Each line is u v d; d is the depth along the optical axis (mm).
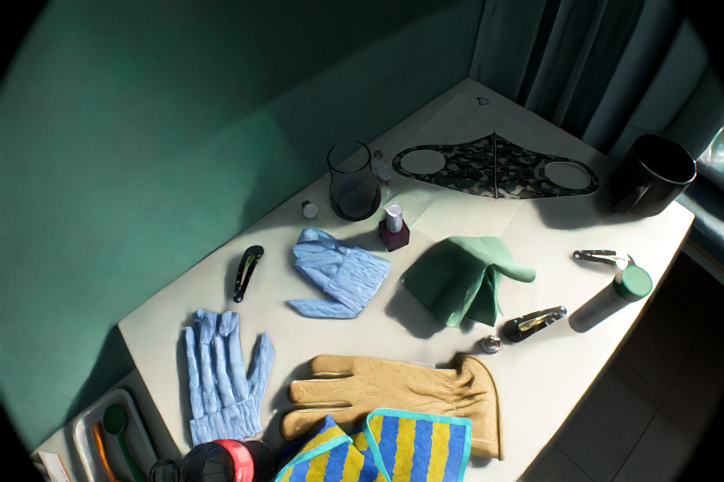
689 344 1129
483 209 491
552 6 519
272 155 456
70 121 266
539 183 506
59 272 341
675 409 1022
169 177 372
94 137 289
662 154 448
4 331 323
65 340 398
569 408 350
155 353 416
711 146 648
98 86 266
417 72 550
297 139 468
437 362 388
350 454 311
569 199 490
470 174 524
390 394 351
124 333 433
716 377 1047
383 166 548
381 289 440
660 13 371
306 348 408
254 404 374
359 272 443
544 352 383
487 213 487
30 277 318
